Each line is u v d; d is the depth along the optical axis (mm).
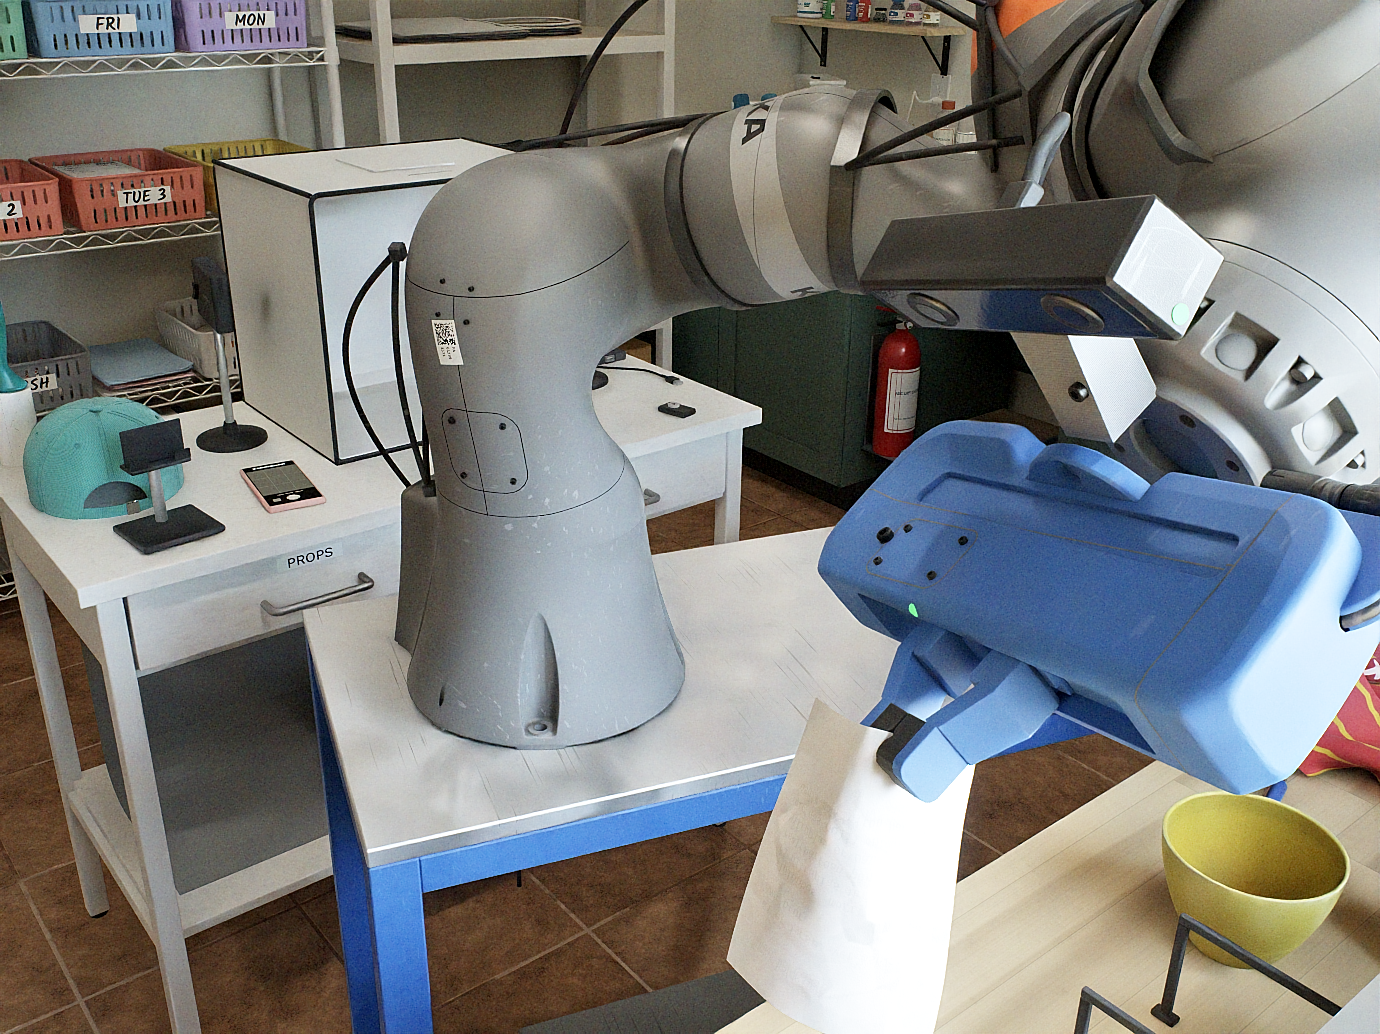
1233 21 404
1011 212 375
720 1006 1502
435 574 1084
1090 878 831
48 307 3050
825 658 1186
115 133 3020
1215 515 357
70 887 2146
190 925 1697
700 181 871
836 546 478
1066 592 374
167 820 1892
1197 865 803
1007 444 437
